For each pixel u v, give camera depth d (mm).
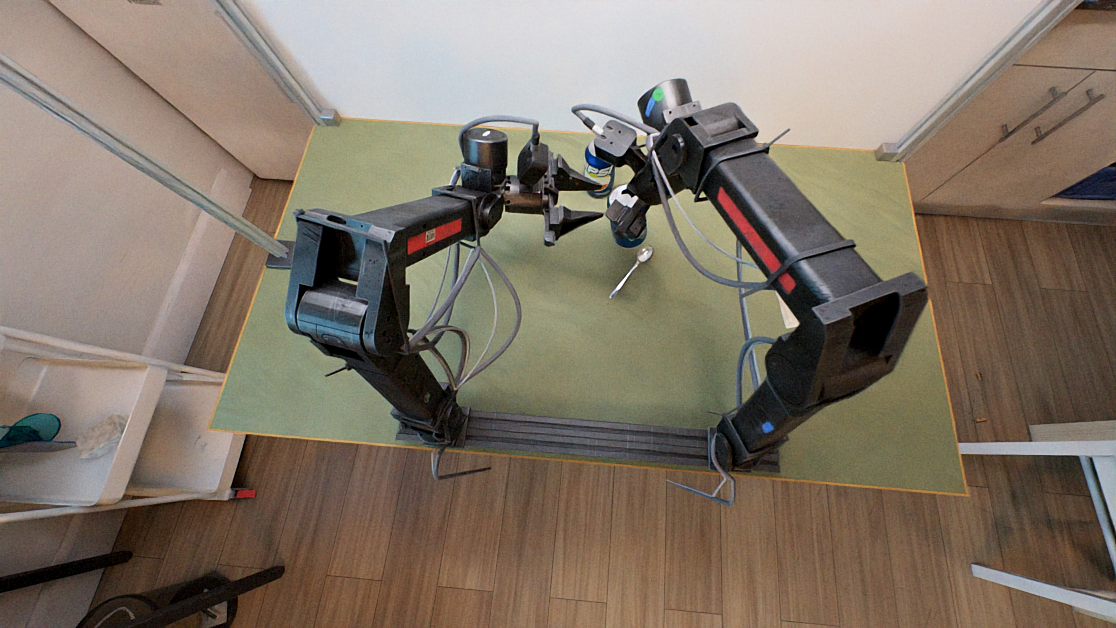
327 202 878
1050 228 1673
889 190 880
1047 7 596
